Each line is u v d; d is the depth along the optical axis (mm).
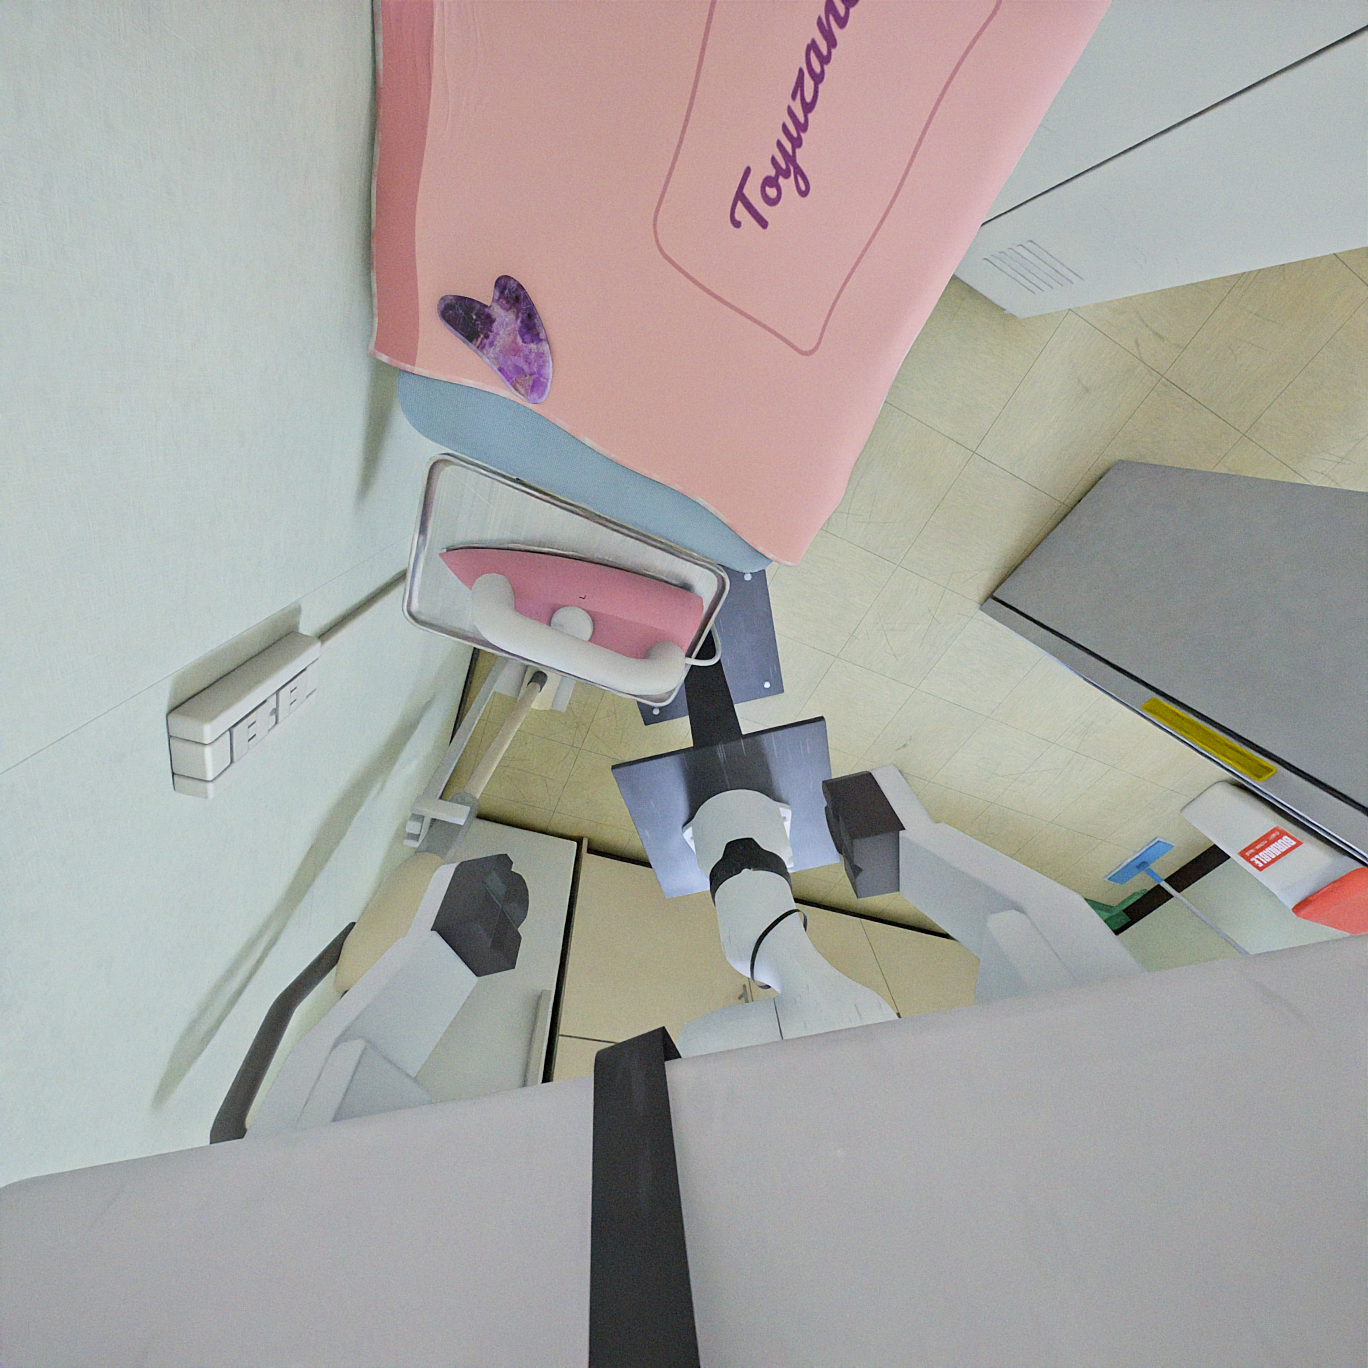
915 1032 52
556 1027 1219
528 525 418
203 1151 60
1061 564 1169
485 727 1464
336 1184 52
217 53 192
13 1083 267
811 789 774
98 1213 56
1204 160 493
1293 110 417
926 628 1375
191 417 236
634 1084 53
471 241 303
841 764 1623
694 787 758
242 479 281
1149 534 1018
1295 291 1012
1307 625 753
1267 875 1573
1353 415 1145
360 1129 57
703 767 738
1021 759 1657
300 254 267
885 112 285
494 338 323
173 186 193
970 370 1053
